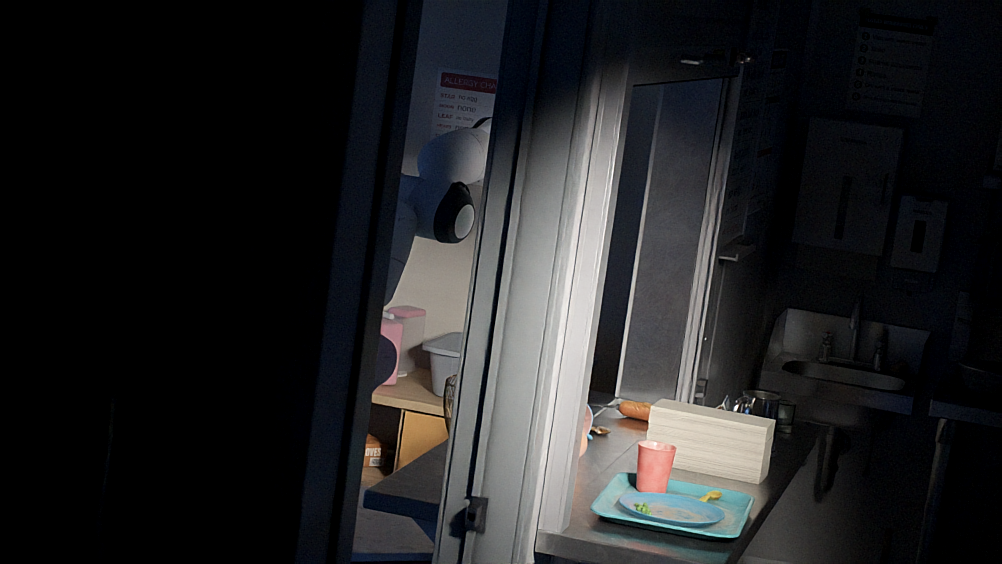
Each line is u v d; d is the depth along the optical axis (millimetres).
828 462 5888
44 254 1126
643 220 4771
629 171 5491
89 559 1063
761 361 6159
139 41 1098
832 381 5733
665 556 3546
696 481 4109
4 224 1130
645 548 3571
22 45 1116
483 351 3426
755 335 6035
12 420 1141
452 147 4105
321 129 1123
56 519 1068
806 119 6052
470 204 4070
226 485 1117
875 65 5982
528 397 3414
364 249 2433
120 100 1105
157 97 1090
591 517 3729
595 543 3575
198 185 1090
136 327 1107
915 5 5938
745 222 5325
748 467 4155
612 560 3571
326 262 1168
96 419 1054
